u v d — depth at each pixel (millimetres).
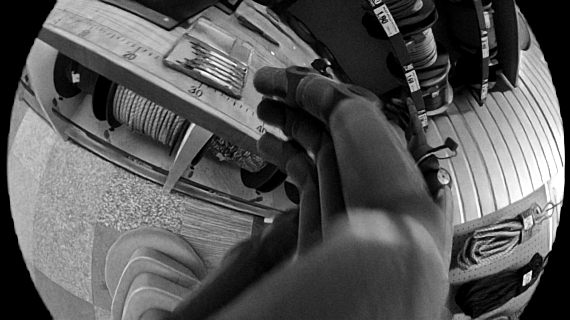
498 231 195
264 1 365
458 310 211
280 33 384
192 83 163
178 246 626
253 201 854
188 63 154
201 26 188
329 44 685
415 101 488
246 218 1136
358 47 670
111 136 556
